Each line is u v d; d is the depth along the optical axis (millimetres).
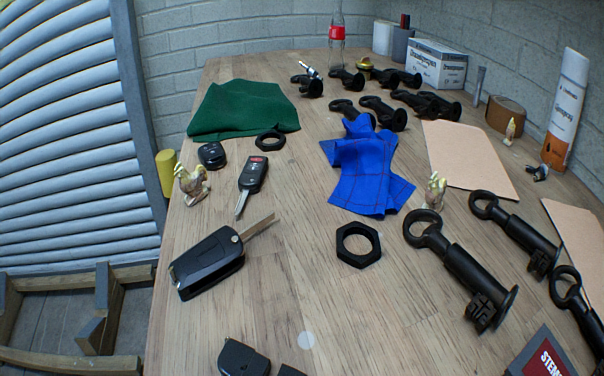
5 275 940
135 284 1301
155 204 1198
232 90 589
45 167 973
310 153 422
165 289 237
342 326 214
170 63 1034
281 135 448
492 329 195
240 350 185
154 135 1137
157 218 1232
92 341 855
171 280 228
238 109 519
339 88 657
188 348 197
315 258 270
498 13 537
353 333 209
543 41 421
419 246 272
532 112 491
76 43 821
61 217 1102
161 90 1070
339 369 187
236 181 369
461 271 227
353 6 1124
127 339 1063
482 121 541
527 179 368
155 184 1155
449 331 201
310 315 223
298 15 1090
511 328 191
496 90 597
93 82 914
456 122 526
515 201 326
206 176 342
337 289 242
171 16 954
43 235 1104
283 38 1119
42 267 1181
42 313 1051
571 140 343
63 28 773
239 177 351
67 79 868
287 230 300
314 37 1149
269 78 724
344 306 229
